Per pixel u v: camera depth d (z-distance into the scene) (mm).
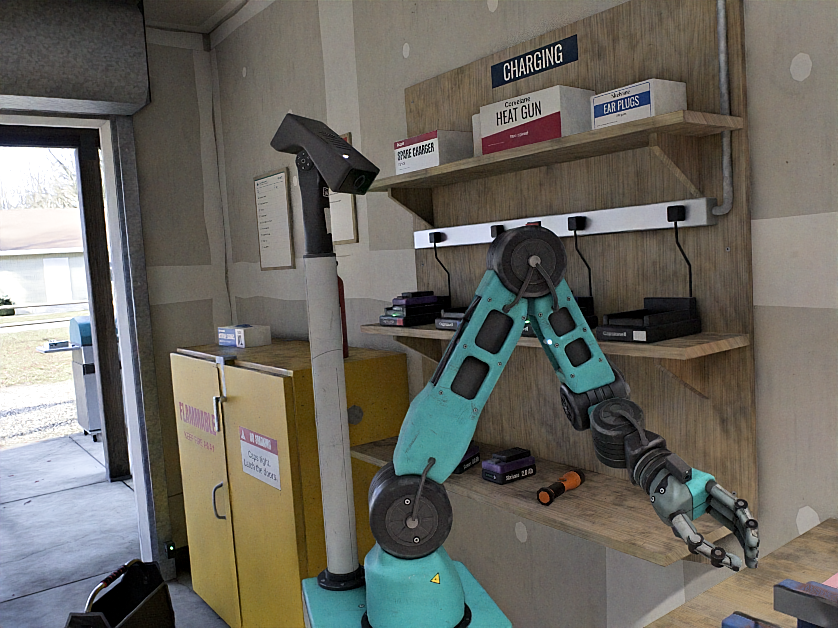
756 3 1343
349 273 2640
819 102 1272
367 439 2309
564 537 1893
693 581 1584
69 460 5711
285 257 3019
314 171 1119
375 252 2486
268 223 3119
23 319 29089
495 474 1707
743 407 1428
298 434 2162
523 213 1868
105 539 3925
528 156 1588
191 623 2921
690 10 1432
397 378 2372
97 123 3292
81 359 6212
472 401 991
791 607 760
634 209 1541
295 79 2826
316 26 2656
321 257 1126
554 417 1851
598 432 953
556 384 1834
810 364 1332
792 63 1301
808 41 1275
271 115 3026
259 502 2374
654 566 1666
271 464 2261
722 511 841
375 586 994
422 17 2151
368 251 2521
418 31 2173
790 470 1383
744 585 1088
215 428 2643
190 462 2925
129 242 3207
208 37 3496
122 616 2888
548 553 1947
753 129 1375
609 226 1599
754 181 1384
